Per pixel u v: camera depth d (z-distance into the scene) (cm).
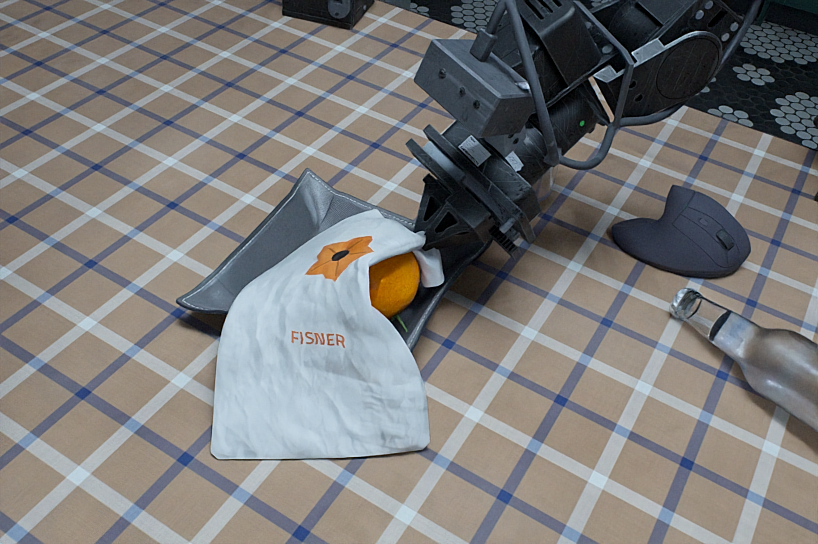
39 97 85.0
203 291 62.7
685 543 52.2
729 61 263.2
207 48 95.1
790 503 55.0
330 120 85.7
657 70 55.6
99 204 73.0
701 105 241.2
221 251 69.5
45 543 49.2
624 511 53.6
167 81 89.1
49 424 55.5
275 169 78.7
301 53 95.8
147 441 55.0
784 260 73.9
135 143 80.2
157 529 50.4
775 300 69.9
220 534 50.4
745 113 239.5
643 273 71.2
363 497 53.0
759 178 83.3
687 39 54.5
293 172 78.5
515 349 63.6
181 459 54.2
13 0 100.6
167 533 50.2
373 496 53.2
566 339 64.7
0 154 77.4
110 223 71.2
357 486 53.6
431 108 88.8
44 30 95.6
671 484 55.4
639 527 52.8
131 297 64.8
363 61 95.4
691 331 66.4
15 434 54.7
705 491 55.2
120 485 52.5
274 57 94.7
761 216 78.6
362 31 101.0
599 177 81.5
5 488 51.7
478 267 70.3
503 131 50.8
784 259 74.0
